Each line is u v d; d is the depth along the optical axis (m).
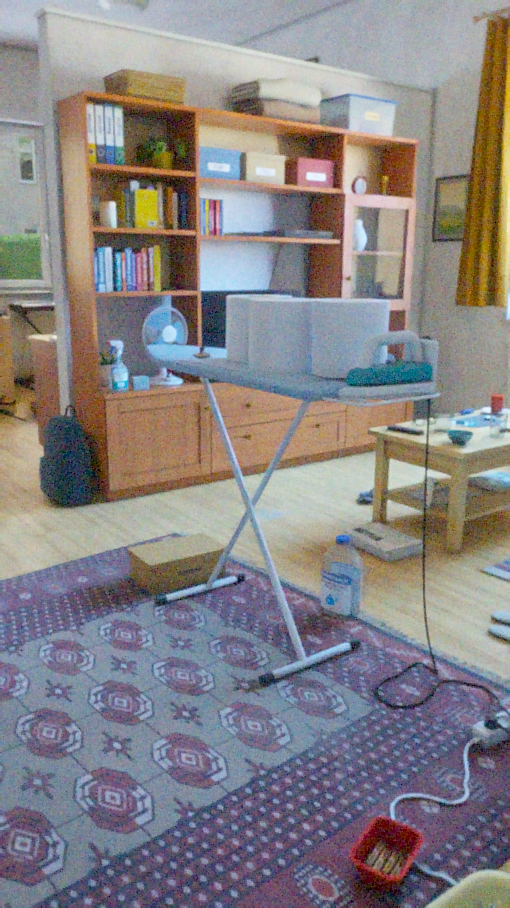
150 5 5.616
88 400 3.733
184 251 3.906
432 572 2.929
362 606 2.632
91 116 3.381
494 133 4.462
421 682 2.144
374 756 1.820
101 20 3.572
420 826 1.593
